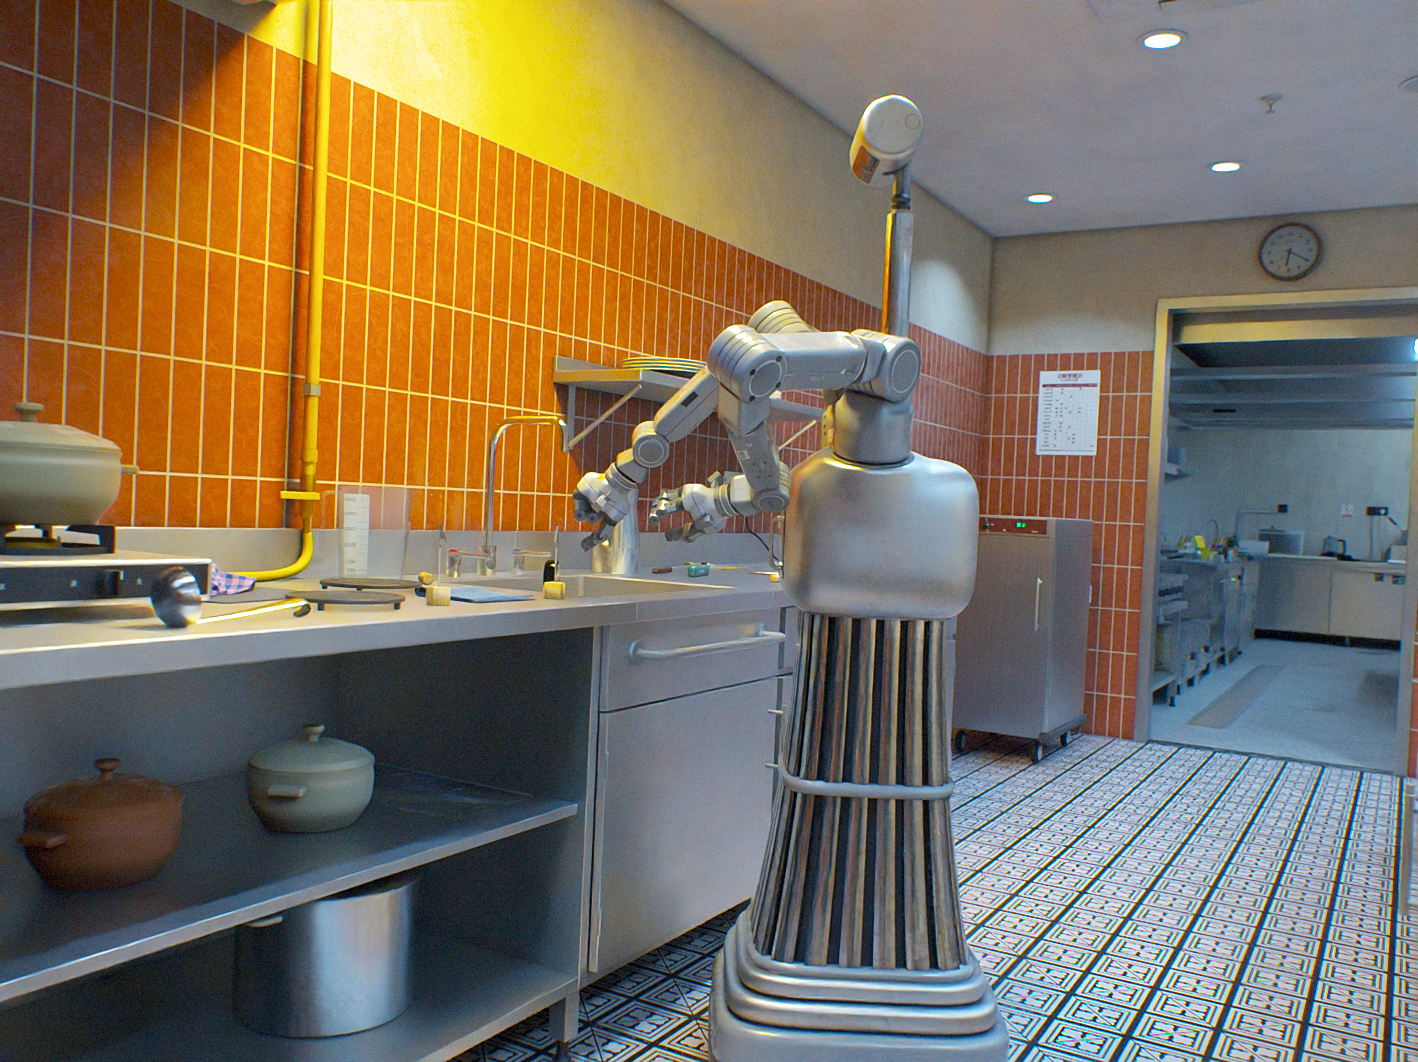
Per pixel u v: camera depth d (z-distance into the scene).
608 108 3.246
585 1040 2.287
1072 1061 2.291
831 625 2.145
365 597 1.823
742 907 2.772
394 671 2.399
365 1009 1.896
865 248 4.767
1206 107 4.113
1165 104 4.102
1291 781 4.986
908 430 2.073
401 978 1.954
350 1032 1.884
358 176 2.505
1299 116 4.160
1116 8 3.292
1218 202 5.294
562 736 2.178
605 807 2.166
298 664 2.386
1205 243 5.613
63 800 1.576
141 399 2.106
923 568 2.069
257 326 2.307
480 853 2.279
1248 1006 2.596
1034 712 4.990
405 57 2.601
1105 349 5.847
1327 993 2.690
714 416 3.815
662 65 3.461
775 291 4.129
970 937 2.947
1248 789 4.792
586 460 3.240
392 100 2.575
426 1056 1.824
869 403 2.051
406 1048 1.846
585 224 3.184
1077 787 4.687
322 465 2.461
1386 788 4.931
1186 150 4.589
